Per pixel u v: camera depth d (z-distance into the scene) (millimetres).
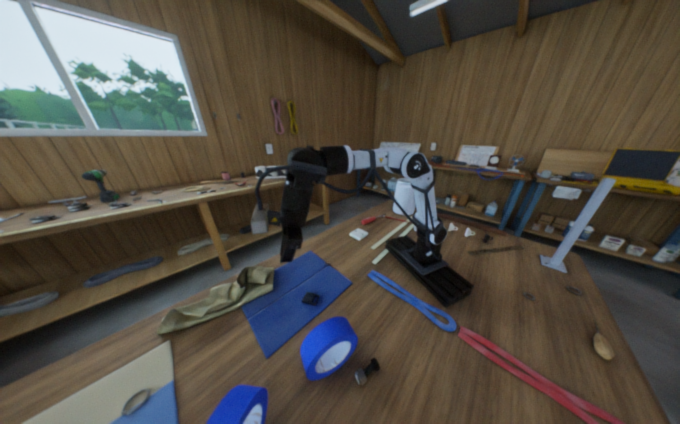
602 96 1712
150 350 389
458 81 2474
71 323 1185
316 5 1611
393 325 450
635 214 1778
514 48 2021
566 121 1918
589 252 2016
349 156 329
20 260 1176
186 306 456
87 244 1371
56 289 1191
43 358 994
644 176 1512
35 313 1028
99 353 380
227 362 371
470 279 598
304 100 2367
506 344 409
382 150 367
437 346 405
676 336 1139
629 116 1641
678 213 1606
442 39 2412
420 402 318
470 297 531
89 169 1280
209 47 1558
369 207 3225
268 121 2107
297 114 2351
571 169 1908
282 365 368
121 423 286
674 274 1666
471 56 2300
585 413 300
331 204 3339
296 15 1996
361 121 3333
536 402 317
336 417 300
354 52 2749
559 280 596
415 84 2871
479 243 804
